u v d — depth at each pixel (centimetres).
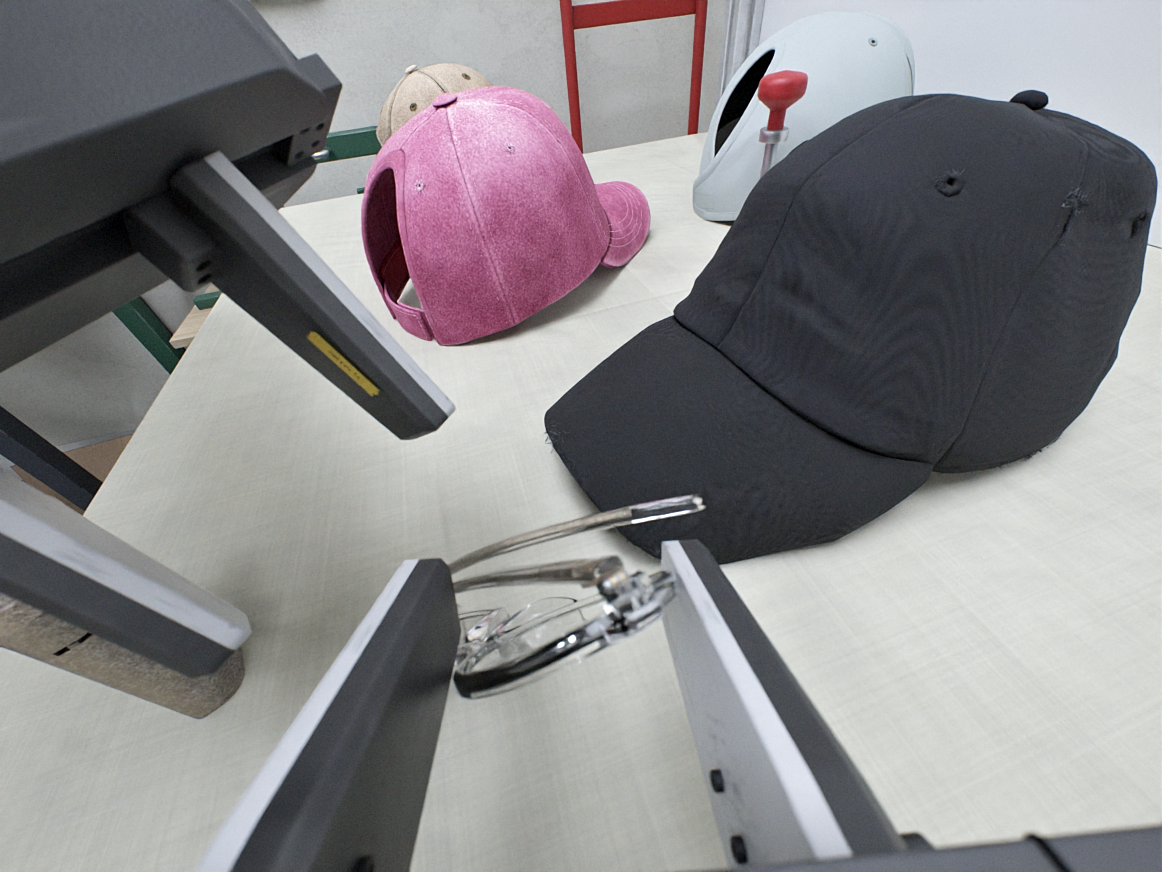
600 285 37.1
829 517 16.5
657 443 17.3
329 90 8.9
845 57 34.7
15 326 7.6
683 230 44.2
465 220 27.1
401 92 45.8
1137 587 16.1
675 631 8.4
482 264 28.5
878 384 15.6
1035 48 36.9
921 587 16.8
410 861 6.0
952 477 20.3
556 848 12.5
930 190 13.9
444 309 30.1
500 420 25.9
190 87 6.4
